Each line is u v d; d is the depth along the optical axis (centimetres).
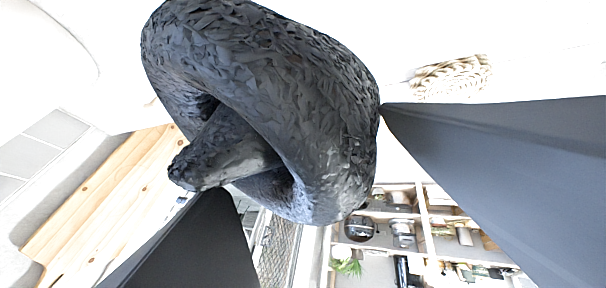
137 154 56.0
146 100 36.4
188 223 6.0
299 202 6.3
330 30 20.4
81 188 45.1
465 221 175.1
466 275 167.2
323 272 184.1
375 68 23.4
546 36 17.9
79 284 46.6
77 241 44.2
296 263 195.1
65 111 44.8
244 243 7.5
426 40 19.8
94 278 49.1
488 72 27.3
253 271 7.1
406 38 19.9
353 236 202.9
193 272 5.3
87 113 44.4
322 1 18.3
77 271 44.0
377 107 5.5
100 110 42.3
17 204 39.0
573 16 16.4
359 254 200.2
